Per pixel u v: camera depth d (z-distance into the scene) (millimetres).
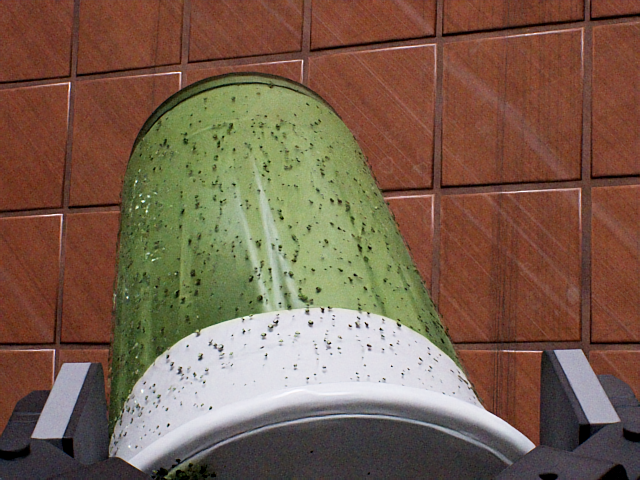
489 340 1477
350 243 296
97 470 202
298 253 287
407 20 1568
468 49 1531
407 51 1564
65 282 1737
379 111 1570
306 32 1628
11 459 218
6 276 1781
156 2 1730
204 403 251
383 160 1560
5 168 1804
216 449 236
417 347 270
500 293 1478
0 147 1813
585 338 1432
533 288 1463
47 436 229
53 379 1729
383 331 269
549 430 258
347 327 266
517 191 1486
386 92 1569
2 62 1830
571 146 1463
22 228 1779
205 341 267
